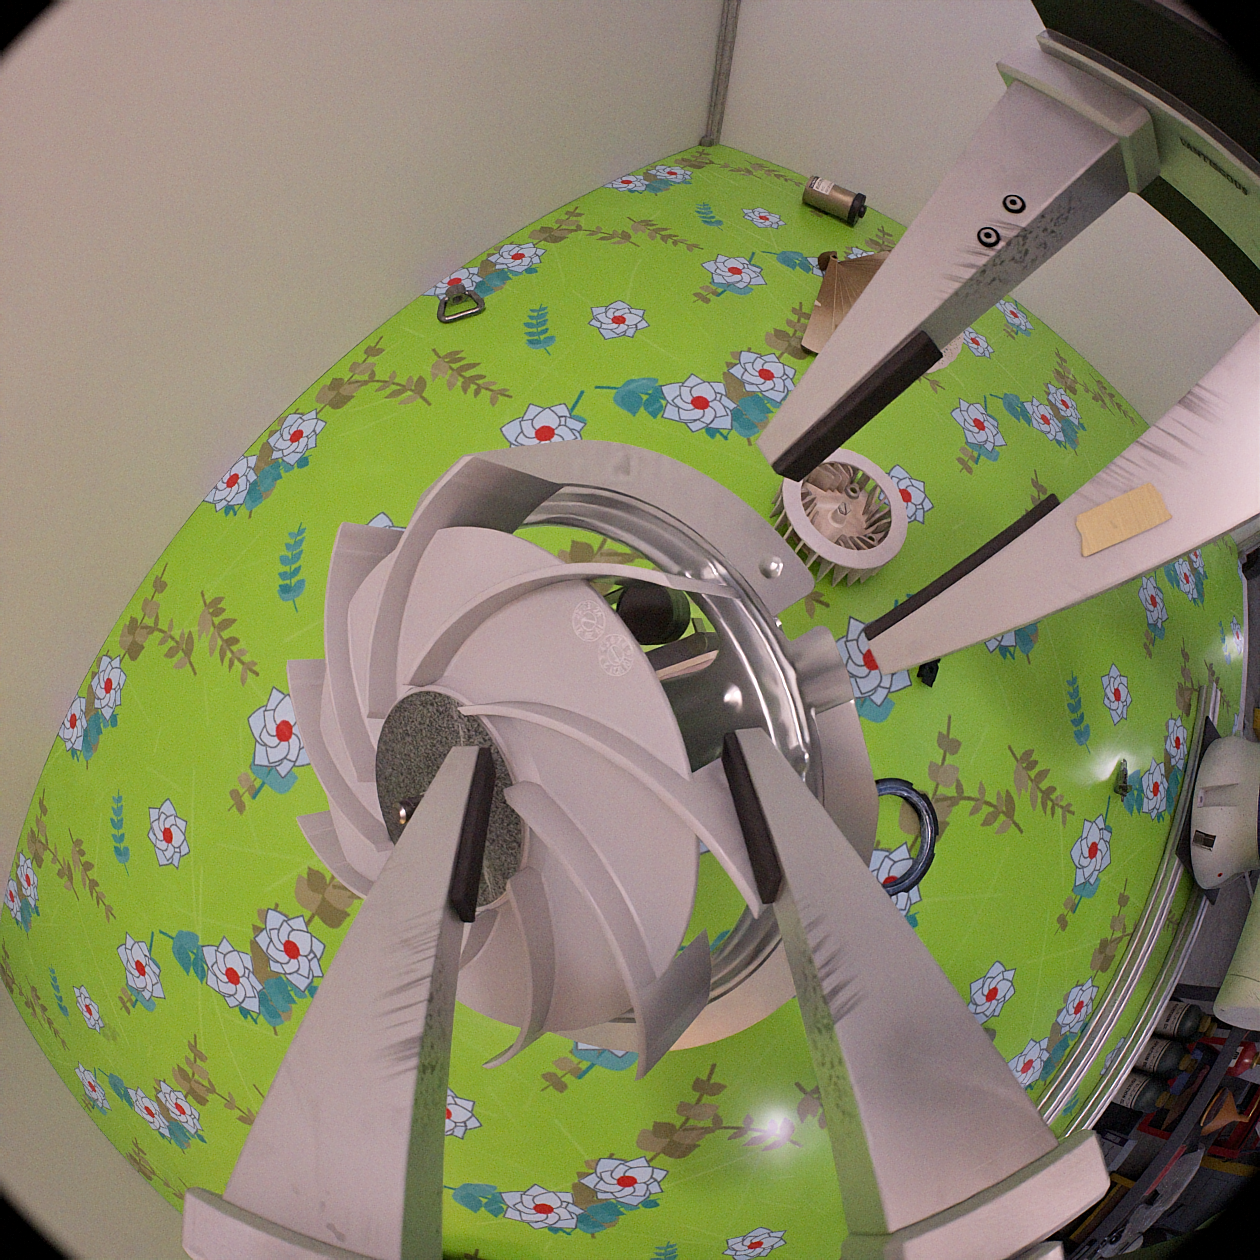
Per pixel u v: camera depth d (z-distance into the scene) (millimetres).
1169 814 373
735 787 86
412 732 120
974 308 56
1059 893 357
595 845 97
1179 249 288
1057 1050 296
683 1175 282
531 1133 296
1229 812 277
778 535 108
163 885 339
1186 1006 441
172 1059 272
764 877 68
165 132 154
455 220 497
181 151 183
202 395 382
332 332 478
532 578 95
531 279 555
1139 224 321
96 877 328
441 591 119
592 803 98
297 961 333
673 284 556
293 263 372
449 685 116
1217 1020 386
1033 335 590
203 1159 223
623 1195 273
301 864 361
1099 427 541
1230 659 437
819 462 79
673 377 507
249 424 460
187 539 445
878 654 67
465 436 480
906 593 444
